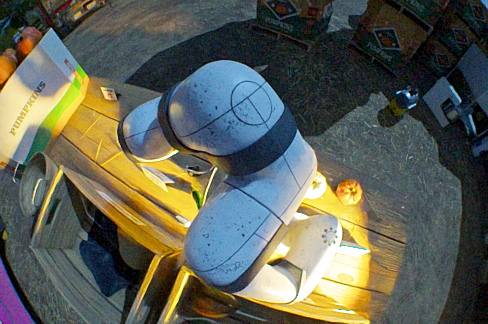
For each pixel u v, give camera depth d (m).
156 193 0.574
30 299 0.852
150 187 0.581
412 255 1.226
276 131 0.126
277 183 0.146
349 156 1.609
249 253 0.133
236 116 0.115
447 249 1.179
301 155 0.152
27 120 0.441
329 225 0.275
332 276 0.478
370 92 1.946
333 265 0.491
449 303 0.870
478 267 0.922
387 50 1.819
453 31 1.202
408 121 1.811
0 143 0.310
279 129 0.128
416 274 1.142
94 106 0.723
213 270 0.128
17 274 0.934
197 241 0.136
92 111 0.711
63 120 0.669
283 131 0.131
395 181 1.515
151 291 0.331
